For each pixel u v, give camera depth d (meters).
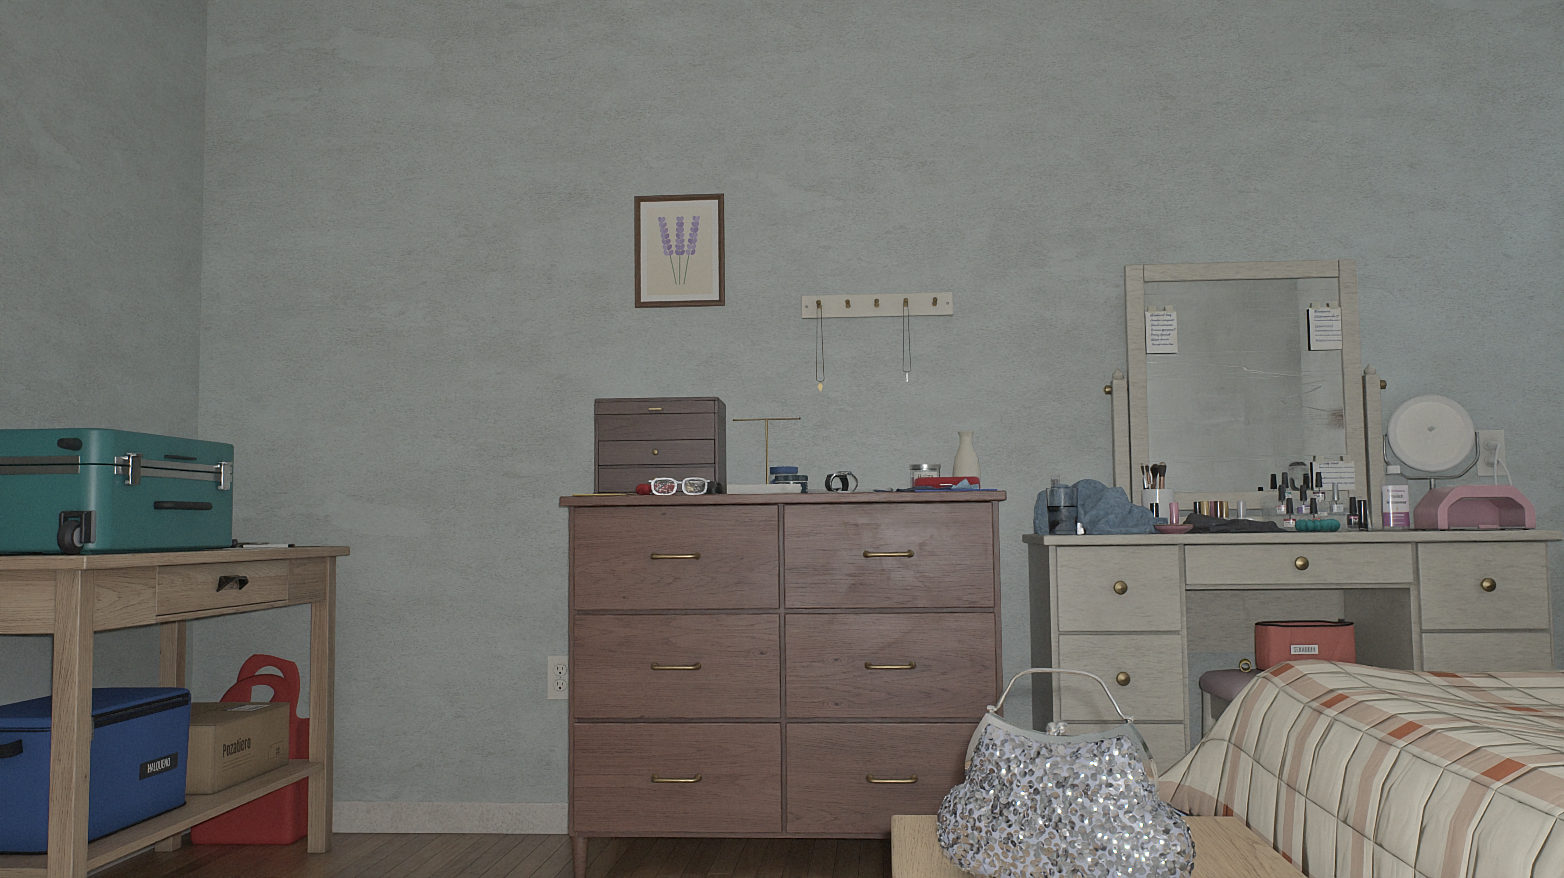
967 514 2.870
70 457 2.308
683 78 3.485
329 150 3.545
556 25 3.522
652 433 3.117
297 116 3.559
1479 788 0.998
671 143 3.474
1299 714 1.421
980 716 2.836
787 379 3.404
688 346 3.430
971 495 2.857
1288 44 3.370
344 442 3.481
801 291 3.418
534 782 3.376
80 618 2.234
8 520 2.310
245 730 2.962
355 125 3.544
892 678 2.856
